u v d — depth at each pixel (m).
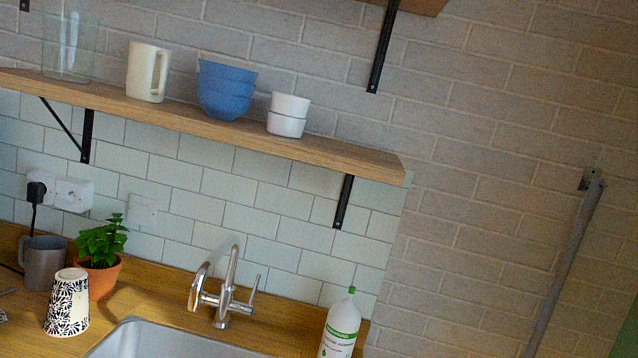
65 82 0.878
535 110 0.933
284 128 0.827
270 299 1.093
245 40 0.979
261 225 1.069
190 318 1.050
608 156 0.934
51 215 1.138
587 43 0.892
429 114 0.963
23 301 0.967
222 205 1.070
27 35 1.042
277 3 0.953
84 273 0.903
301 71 0.978
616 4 0.870
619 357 0.994
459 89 0.943
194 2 0.975
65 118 1.073
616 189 0.947
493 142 0.958
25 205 1.142
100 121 1.063
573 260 0.945
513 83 0.927
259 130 0.845
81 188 1.063
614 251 0.976
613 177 0.942
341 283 1.075
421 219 1.017
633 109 0.908
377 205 1.020
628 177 0.938
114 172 1.088
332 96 0.981
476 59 0.926
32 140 1.098
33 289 1.009
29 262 0.990
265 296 1.093
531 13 0.893
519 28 0.902
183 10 0.982
